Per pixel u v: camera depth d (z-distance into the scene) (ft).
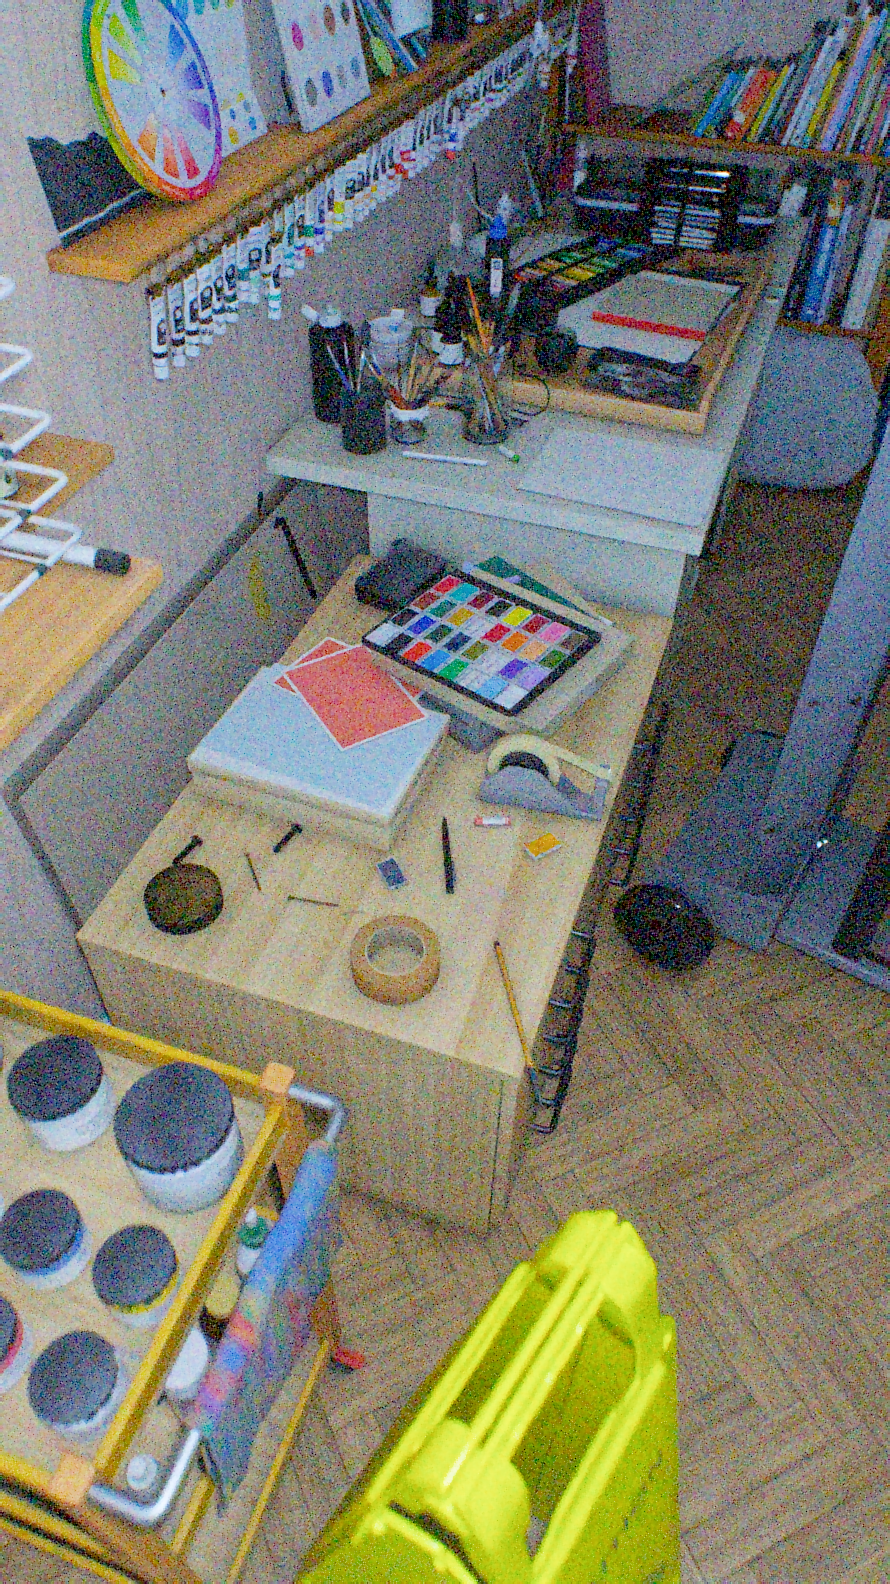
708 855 6.538
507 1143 4.521
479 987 4.353
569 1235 2.281
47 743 4.747
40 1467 2.575
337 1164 2.975
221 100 4.812
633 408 6.162
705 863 6.492
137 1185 3.068
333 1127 3.006
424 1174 5.003
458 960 4.446
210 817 5.005
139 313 4.635
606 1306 2.240
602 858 5.446
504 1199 4.917
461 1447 1.918
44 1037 3.406
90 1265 2.909
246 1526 4.221
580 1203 5.430
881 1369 4.898
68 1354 2.573
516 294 5.660
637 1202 5.436
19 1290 2.862
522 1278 2.665
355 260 6.588
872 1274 5.195
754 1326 5.024
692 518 5.485
